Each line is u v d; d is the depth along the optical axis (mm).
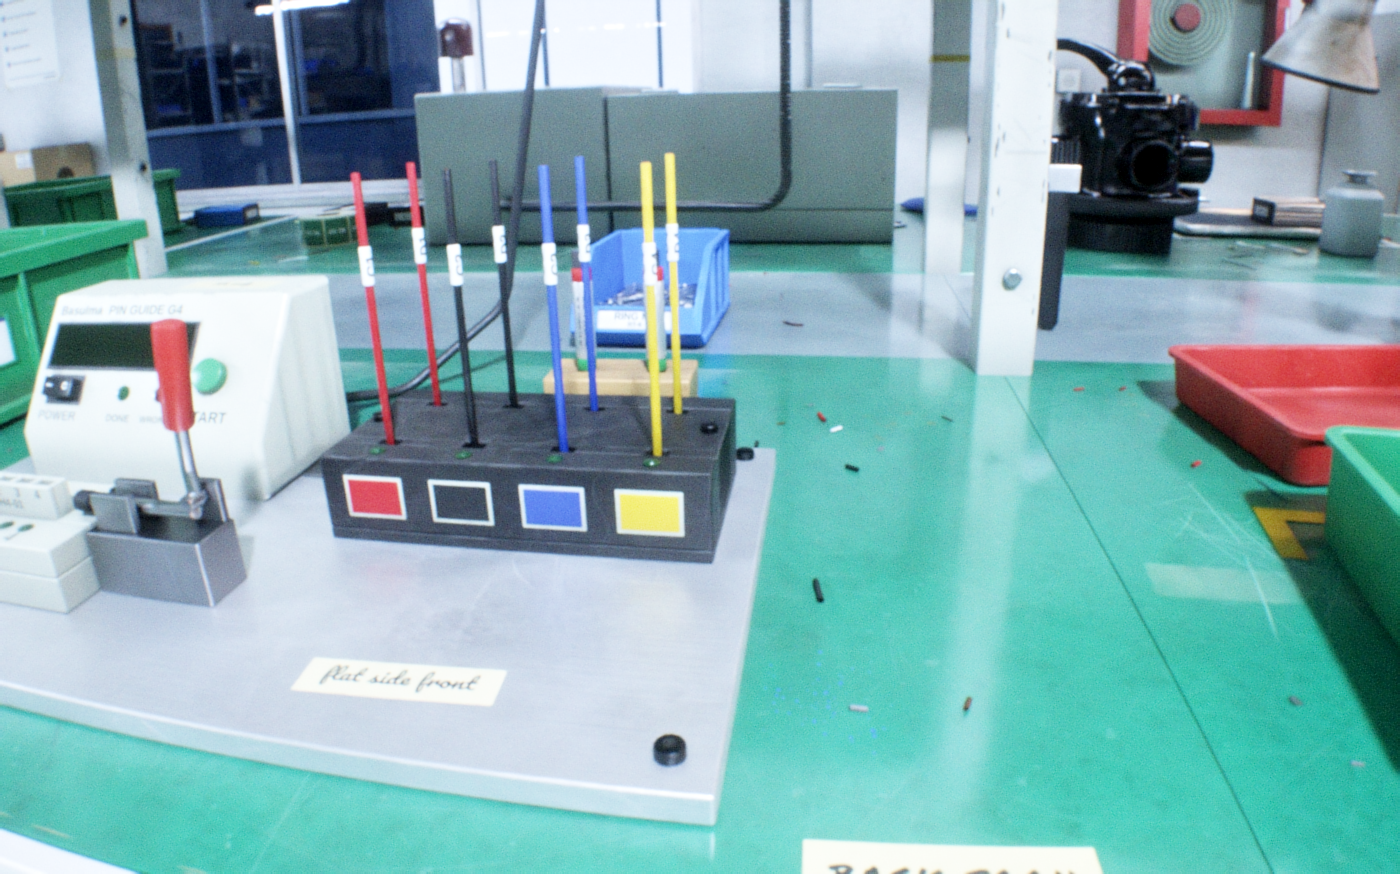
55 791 239
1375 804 217
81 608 320
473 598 329
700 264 801
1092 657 298
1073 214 1088
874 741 264
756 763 257
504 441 374
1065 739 259
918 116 3217
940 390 578
